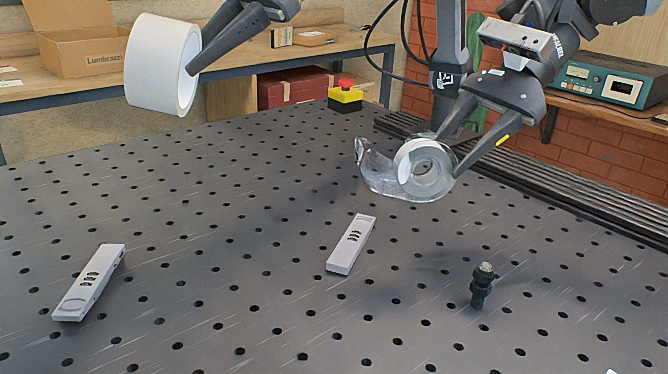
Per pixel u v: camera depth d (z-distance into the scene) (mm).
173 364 539
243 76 1758
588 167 2212
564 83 1869
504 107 604
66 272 670
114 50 1410
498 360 565
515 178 943
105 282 646
